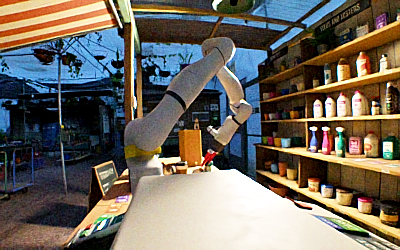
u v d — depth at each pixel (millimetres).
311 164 2150
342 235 130
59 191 3833
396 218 1147
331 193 1773
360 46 1520
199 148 1567
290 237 136
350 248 114
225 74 841
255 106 4236
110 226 479
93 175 2342
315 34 1865
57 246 1929
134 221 173
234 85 856
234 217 177
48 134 11249
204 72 657
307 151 2093
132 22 1926
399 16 1151
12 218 2533
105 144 10061
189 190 261
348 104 1771
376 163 1295
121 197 884
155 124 543
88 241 454
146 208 203
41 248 1879
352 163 1394
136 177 543
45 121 11576
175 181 306
